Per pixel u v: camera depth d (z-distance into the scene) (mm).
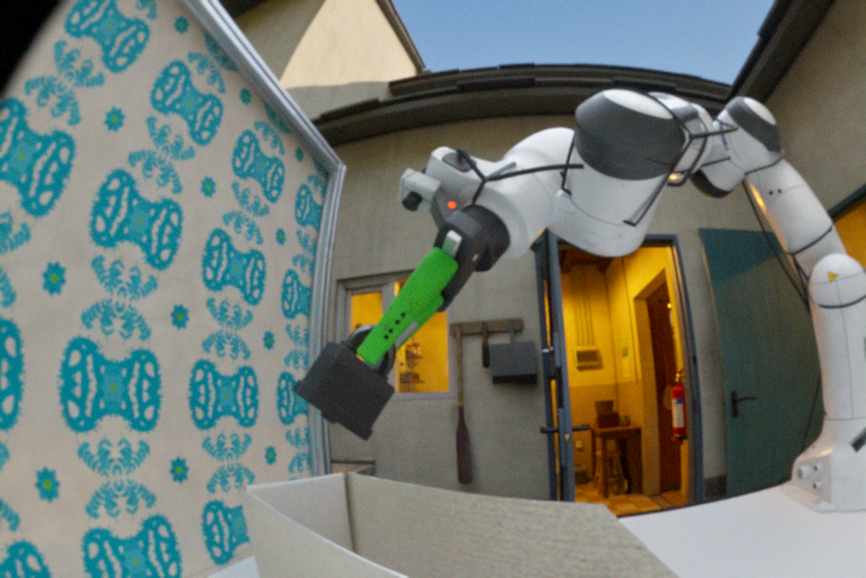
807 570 237
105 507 152
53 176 82
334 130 2011
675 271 2049
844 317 334
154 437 241
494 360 1908
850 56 793
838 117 1118
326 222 621
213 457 331
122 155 166
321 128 1961
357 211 2150
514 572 258
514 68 4000
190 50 200
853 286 311
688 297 1981
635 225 300
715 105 1865
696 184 548
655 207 304
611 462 4311
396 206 2138
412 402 1963
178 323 291
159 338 261
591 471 4308
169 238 266
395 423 1951
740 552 331
